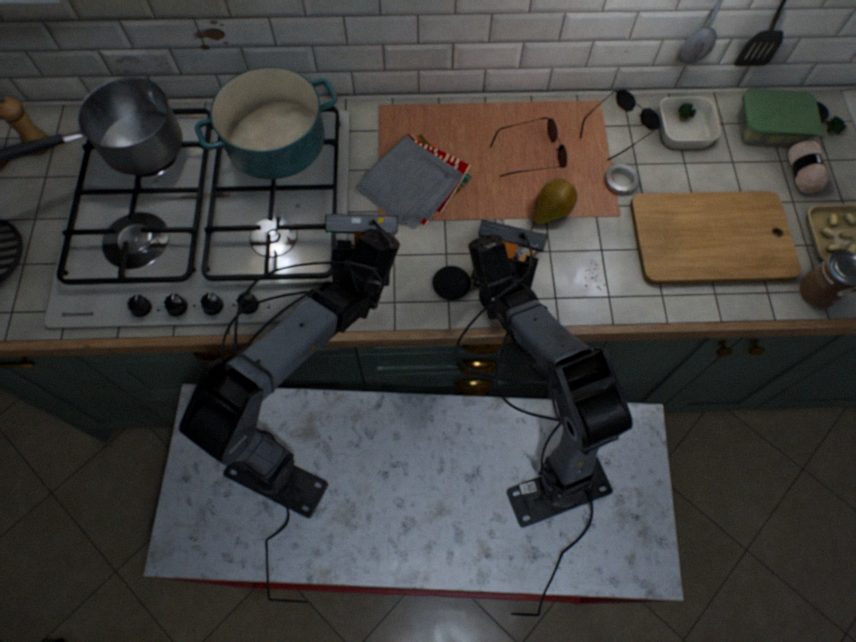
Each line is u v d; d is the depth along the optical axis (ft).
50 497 6.652
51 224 4.538
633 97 4.856
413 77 4.857
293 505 3.981
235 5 4.235
